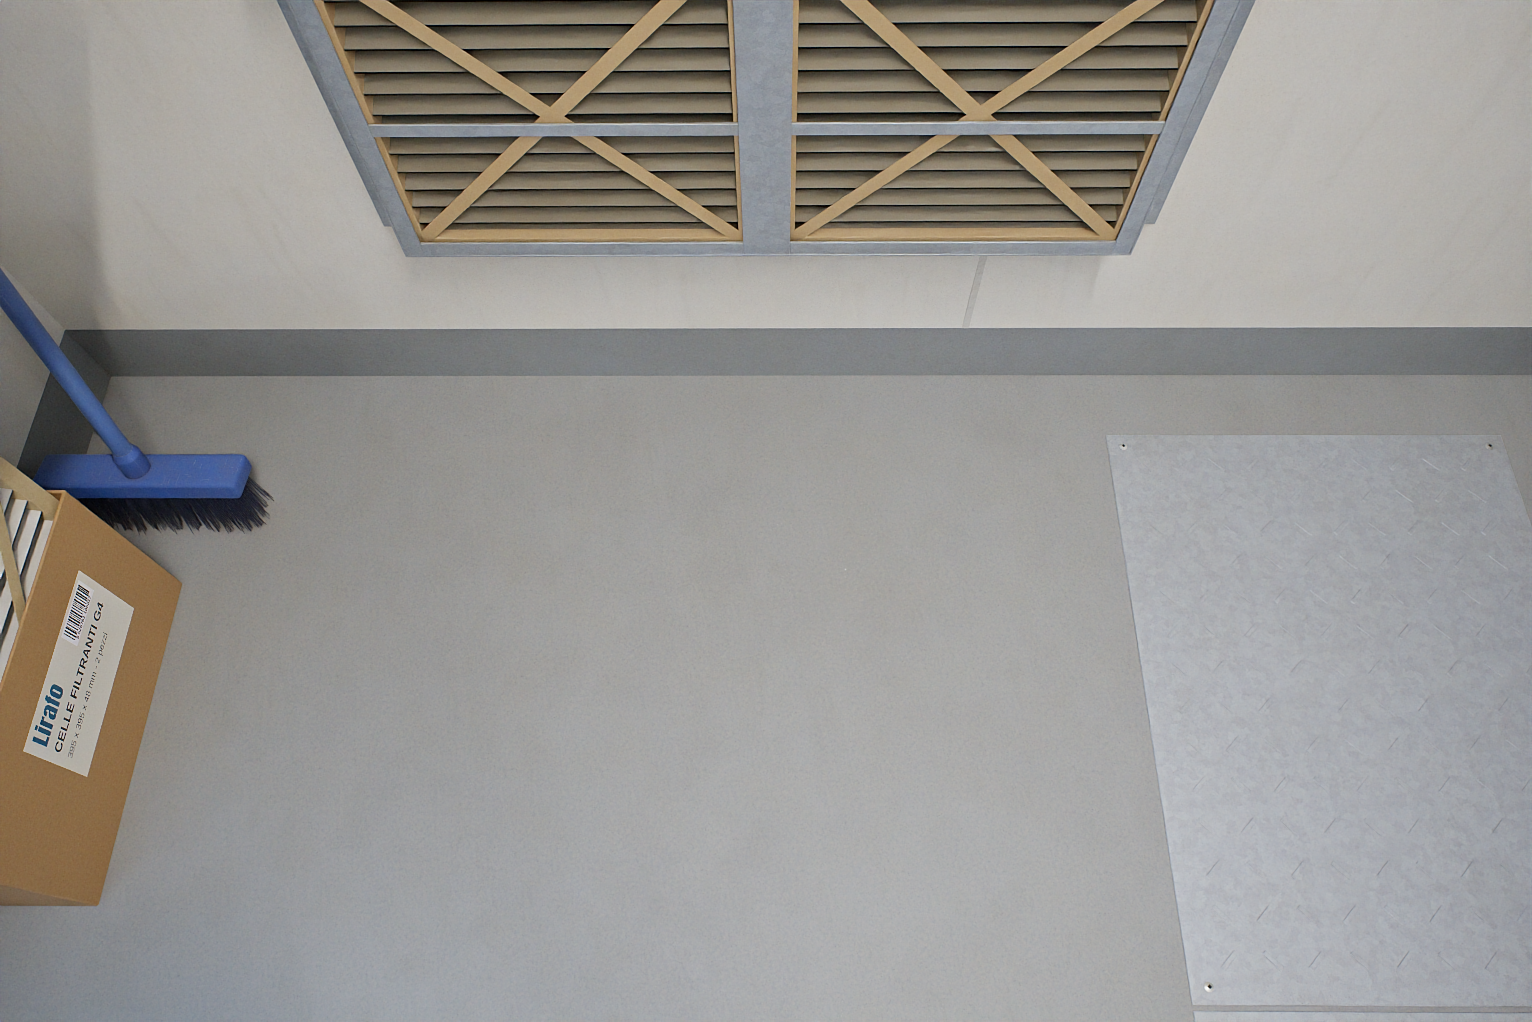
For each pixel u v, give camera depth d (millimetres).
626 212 1200
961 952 1259
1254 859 1300
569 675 1411
